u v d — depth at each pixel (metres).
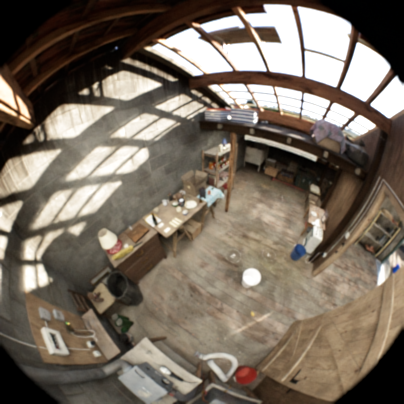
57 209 1.048
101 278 1.788
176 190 2.675
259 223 2.942
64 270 1.239
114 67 0.830
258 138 1.860
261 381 0.635
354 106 0.501
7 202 0.446
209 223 3.046
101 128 1.156
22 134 0.418
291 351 0.676
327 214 2.013
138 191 1.972
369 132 0.681
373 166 0.630
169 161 2.223
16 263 0.405
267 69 0.948
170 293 1.930
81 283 1.522
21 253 0.548
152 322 1.543
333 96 0.646
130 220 2.044
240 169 4.964
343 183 1.698
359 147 0.837
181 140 2.224
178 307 1.750
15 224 0.566
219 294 1.885
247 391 0.490
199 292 1.934
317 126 1.252
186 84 1.697
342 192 1.685
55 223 1.056
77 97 0.744
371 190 0.746
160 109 1.629
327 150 1.180
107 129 1.220
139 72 1.085
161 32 0.479
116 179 1.602
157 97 1.488
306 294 1.576
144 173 1.931
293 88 0.938
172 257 2.450
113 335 1.159
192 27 0.504
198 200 2.459
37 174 0.732
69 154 0.982
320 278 1.705
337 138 1.052
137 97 1.284
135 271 1.861
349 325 0.298
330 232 1.785
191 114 2.112
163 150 2.025
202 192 2.355
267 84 1.107
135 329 1.420
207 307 1.736
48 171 0.838
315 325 0.753
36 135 0.570
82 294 1.389
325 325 0.585
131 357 0.673
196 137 2.480
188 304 1.787
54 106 0.593
